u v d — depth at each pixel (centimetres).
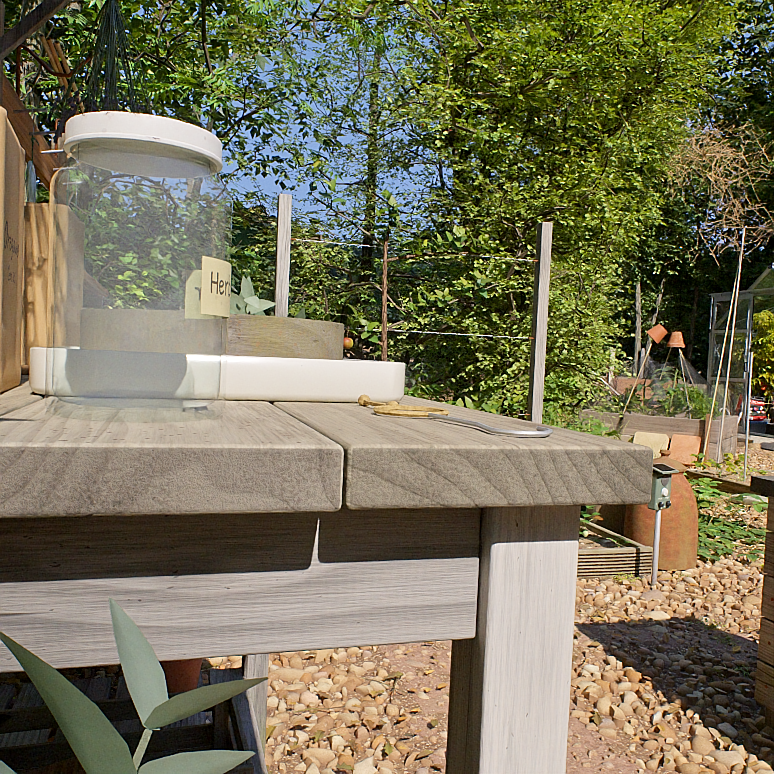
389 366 51.7
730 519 413.6
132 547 29.3
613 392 1036.5
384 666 199.2
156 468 25.7
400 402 54.9
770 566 171.6
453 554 33.4
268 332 52.2
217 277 34.1
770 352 908.9
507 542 33.0
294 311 340.2
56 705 14.7
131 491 25.5
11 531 28.0
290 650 31.5
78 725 14.7
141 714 16.4
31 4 749.9
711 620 244.5
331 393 50.4
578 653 215.0
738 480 509.4
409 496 28.8
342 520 31.8
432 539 33.0
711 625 237.7
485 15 568.1
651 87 504.0
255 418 36.9
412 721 169.4
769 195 1360.1
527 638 33.6
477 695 33.9
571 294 845.4
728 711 183.0
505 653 33.3
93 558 28.9
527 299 513.7
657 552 286.4
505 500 30.0
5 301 46.7
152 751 105.7
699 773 153.3
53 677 13.9
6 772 16.2
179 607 30.0
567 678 34.3
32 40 754.7
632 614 247.5
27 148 159.6
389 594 32.6
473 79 492.8
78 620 28.9
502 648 33.2
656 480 281.9
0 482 24.3
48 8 119.2
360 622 32.3
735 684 199.7
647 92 528.4
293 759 154.0
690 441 644.3
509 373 486.5
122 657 17.0
